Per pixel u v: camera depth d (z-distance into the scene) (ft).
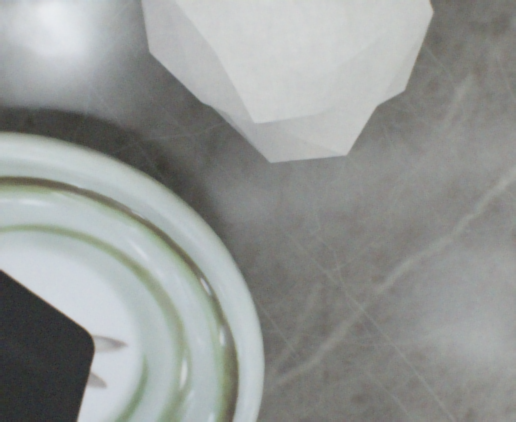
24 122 0.416
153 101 0.425
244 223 0.462
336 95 0.318
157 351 0.450
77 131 0.423
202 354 0.442
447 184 0.477
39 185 0.386
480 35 0.445
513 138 0.474
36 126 0.418
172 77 0.422
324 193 0.464
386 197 0.473
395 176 0.469
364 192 0.469
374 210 0.475
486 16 0.441
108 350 0.447
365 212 0.474
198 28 0.304
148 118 0.428
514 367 0.541
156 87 0.422
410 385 0.531
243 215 0.460
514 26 0.447
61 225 0.409
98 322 0.439
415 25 0.336
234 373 0.423
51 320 0.302
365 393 0.526
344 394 0.523
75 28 0.403
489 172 0.480
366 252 0.485
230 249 0.467
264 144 0.358
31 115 0.415
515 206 0.492
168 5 0.310
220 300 0.405
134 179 0.362
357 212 0.473
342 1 0.278
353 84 0.317
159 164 0.439
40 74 0.408
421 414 0.542
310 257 0.479
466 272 0.504
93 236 0.415
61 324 0.307
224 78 0.314
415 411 0.540
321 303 0.493
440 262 0.498
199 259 0.390
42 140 0.349
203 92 0.327
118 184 0.361
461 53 0.447
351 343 0.509
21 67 0.405
